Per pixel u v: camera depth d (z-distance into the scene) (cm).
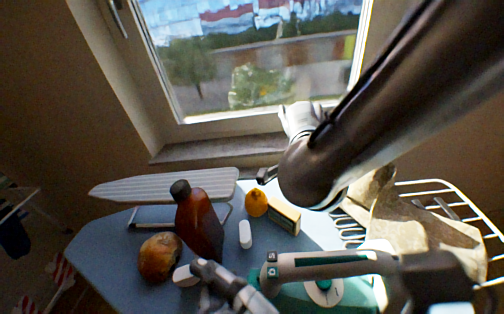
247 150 74.9
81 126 71.5
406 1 52.0
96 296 106.2
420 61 7.0
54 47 52.1
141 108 75.5
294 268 19.8
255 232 39.4
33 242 97.1
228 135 87.2
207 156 75.6
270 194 47.9
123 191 42.6
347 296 22.1
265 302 11.6
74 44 51.8
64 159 84.4
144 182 44.4
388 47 8.1
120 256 38.5
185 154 79.7
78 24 48.6
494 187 87.1
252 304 11.2
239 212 44.5
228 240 38.7
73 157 83.2
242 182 53.5
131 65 67.7
